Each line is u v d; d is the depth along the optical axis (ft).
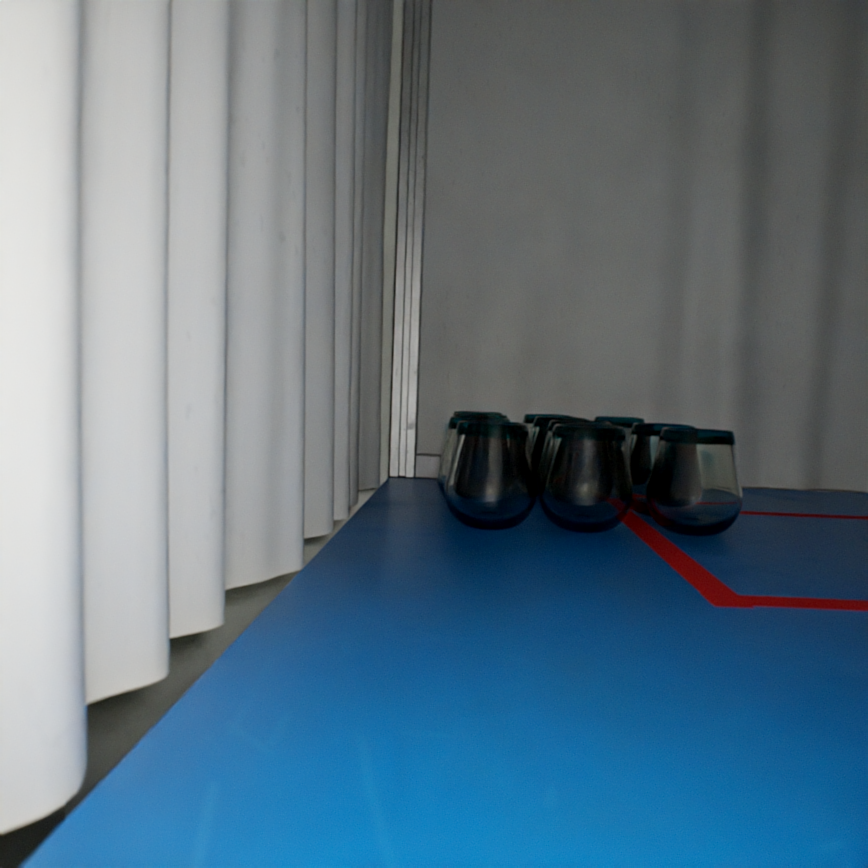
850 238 3.711
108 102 0.955
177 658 4.603
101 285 0.972
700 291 3.771
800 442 3.756
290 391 1.719
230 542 1.592
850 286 3.726
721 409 3.745
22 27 0.667
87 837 0.710
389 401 4.442
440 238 3.792
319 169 2.087
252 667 1.161
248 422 1.604
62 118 0.713
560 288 3.814
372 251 3.152
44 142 0.694
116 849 0.694
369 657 1.224
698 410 3.809
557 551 2.097
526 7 3.699
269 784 0.822
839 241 3.710
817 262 3.697
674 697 1.101
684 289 3.781
